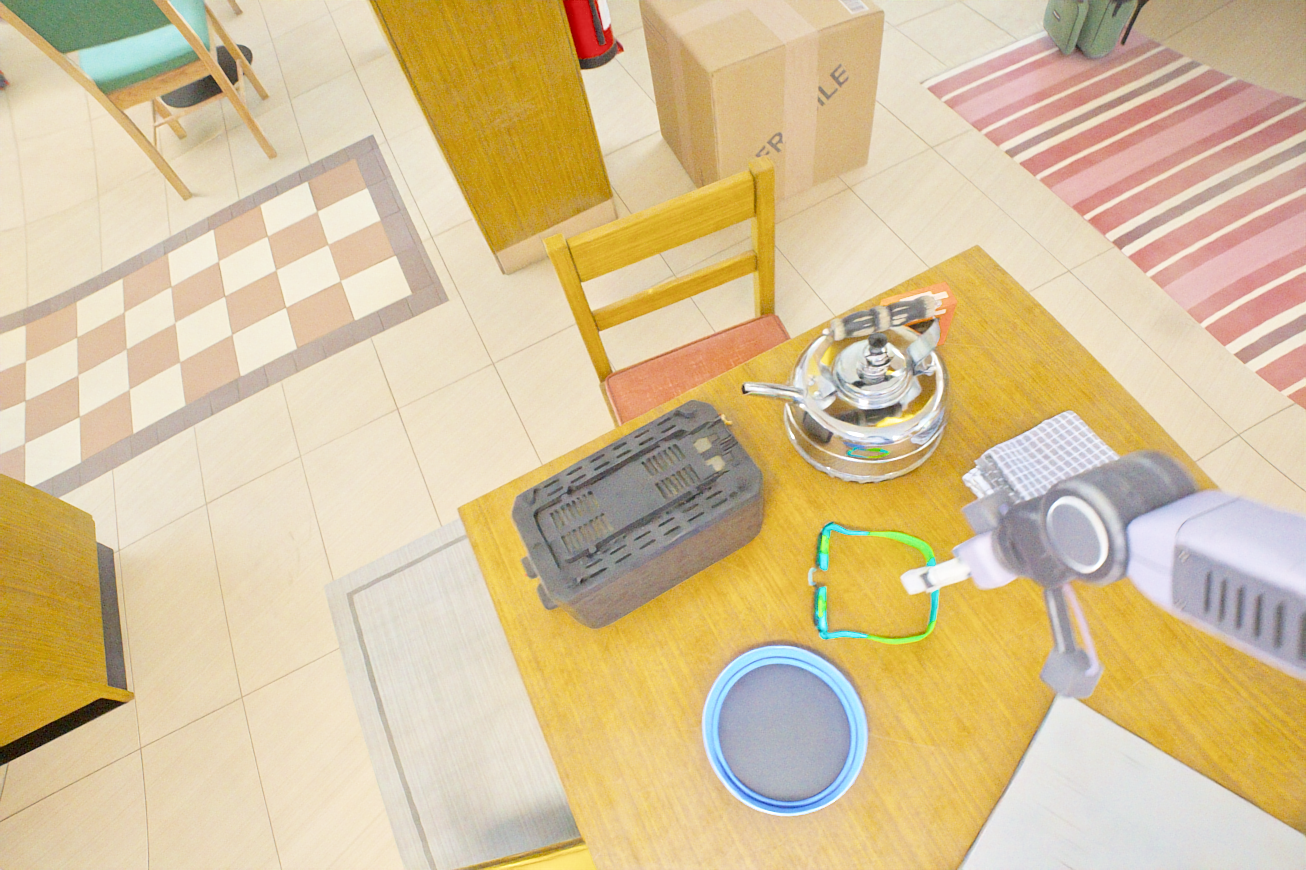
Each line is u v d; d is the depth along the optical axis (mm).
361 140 2764
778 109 1954
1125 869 690
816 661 834
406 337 2236
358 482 2004
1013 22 2511
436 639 1742
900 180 2217
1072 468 847
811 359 914
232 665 1799
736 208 1224
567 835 1490
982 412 973
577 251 1184
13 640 1553
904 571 888
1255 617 274
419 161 2639
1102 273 1941
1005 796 740
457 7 1606
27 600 1629
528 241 2224
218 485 2079
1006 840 720
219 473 2099
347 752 1649
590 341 1369
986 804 753
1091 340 1849
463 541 1858
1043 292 1942
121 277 2633
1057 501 367
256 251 2552
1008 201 2112
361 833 1557
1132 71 2292
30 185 3035
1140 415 933
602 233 1173
